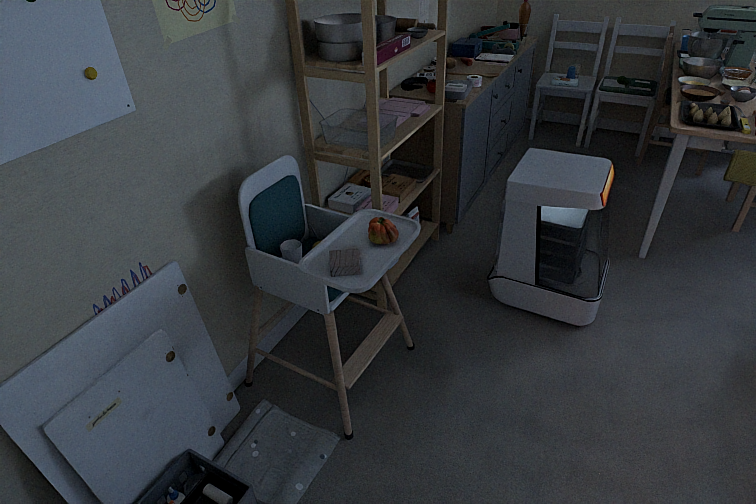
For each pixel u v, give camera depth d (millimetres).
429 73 2735
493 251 2695
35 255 1135
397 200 2193
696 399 1854
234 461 1690
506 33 3368
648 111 3426
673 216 2927
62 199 1161
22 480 1235
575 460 1670
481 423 1804
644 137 3530
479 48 3085
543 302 2166
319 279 1440
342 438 1773
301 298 1611
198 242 1601
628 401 1859
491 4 3816
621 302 2318
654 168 3456
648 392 1889
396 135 2047
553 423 1793
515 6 3901
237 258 1798
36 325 1176
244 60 1589
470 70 2816
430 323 2248
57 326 1226
